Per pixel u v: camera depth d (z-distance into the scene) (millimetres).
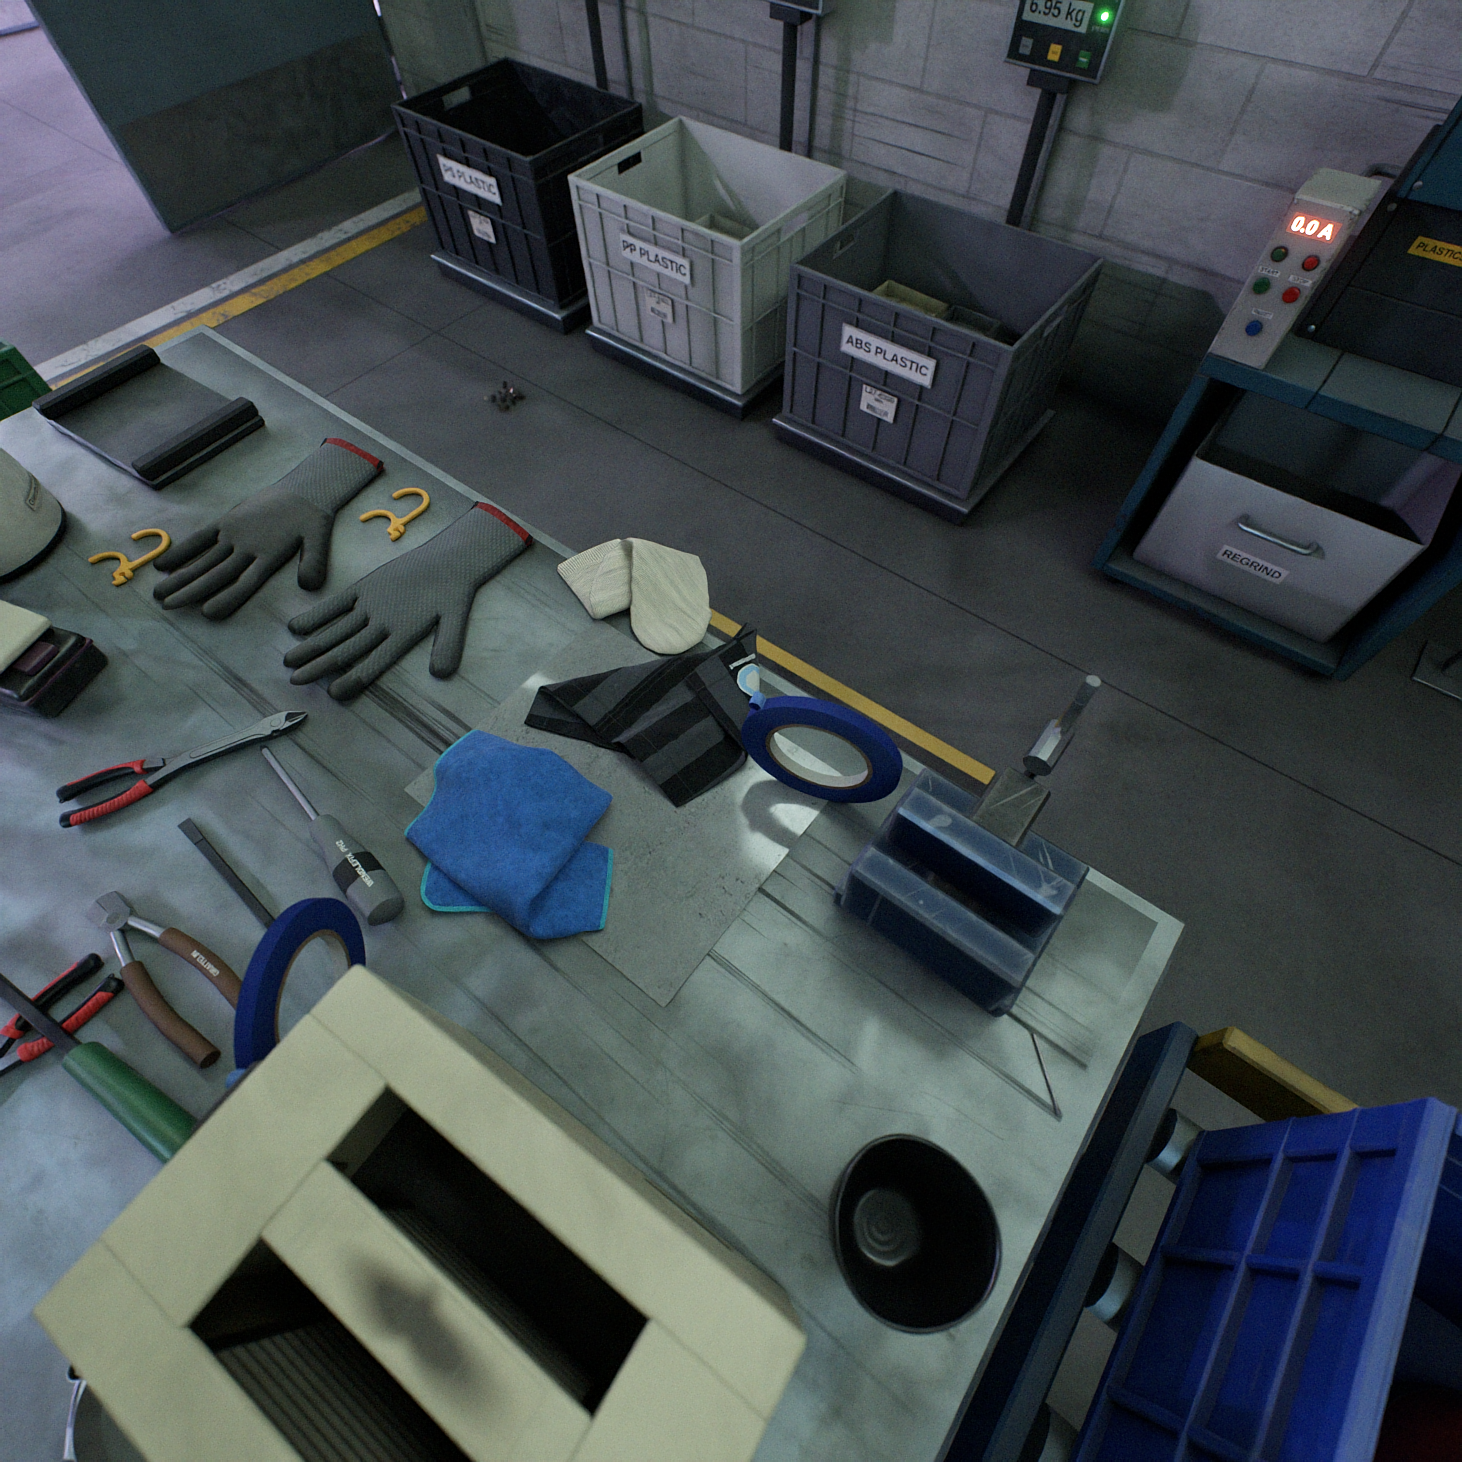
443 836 581
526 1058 514
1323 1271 384
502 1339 290
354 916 522
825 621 1880
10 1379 432
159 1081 510
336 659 680
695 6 2298
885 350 1831
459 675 685
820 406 2085
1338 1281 376
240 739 641
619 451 2229
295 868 589
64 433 863
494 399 2352
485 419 2312
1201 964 1430
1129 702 1743
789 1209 468
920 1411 419
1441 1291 498
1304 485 1953
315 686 680
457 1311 295
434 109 2426
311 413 886
